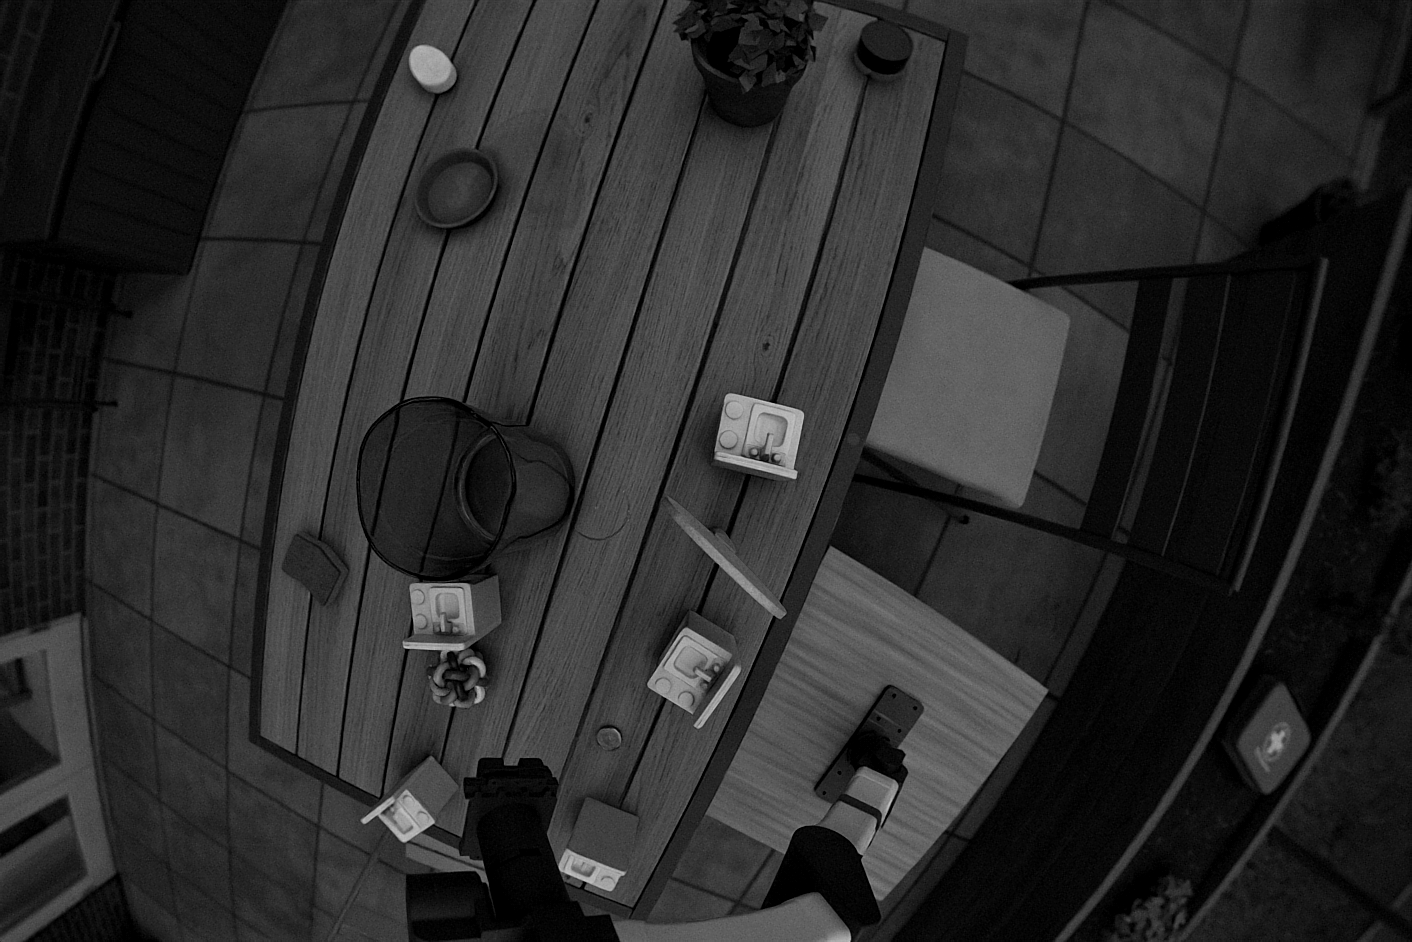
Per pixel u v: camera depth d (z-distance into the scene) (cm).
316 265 64.6
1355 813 83.8
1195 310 35.0
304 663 85.0
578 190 54.2
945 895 134.6
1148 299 41.0
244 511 165.8
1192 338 36.2
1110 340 87.6
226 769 205.1
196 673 193.8
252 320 145.2
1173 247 72.2
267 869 217.6
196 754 208.4
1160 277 38.6
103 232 106.6
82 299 133.3
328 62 112.5
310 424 71.9
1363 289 33.5
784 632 64.0
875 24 34.6
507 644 73.8
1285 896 100.1
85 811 239.4
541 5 45.8
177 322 152.3
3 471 143.7
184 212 128.4
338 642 81.1
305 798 195.4
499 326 61.8
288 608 81.9
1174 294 76.4
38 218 88.6
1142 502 45.6
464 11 47.8
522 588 71.0
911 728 68.4
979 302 62.6
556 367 61.8
